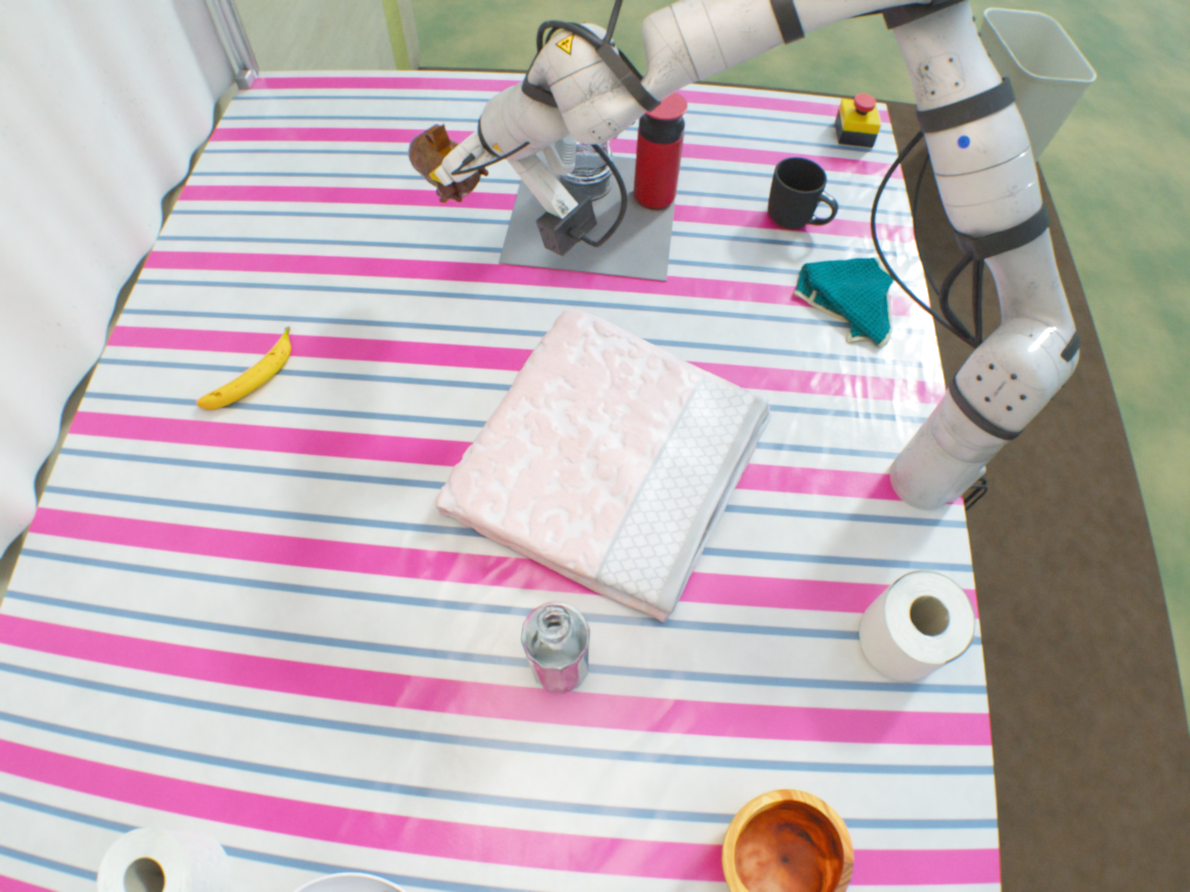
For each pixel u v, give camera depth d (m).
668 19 0.597
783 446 1.016
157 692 0.847
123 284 1.149
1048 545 1.849
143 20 1.079
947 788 0.805
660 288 1.144
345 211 1.221
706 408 1.001
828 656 0.881
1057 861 1.482
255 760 0.814
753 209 1.229
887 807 0.797
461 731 0.837
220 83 1.365
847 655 0.881
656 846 0.780
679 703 0.855
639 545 0.904
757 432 0.987
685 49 0.600
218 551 0.935
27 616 0.885
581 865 0.770
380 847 0.775
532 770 0.818
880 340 1.086
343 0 1.967
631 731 0.840
